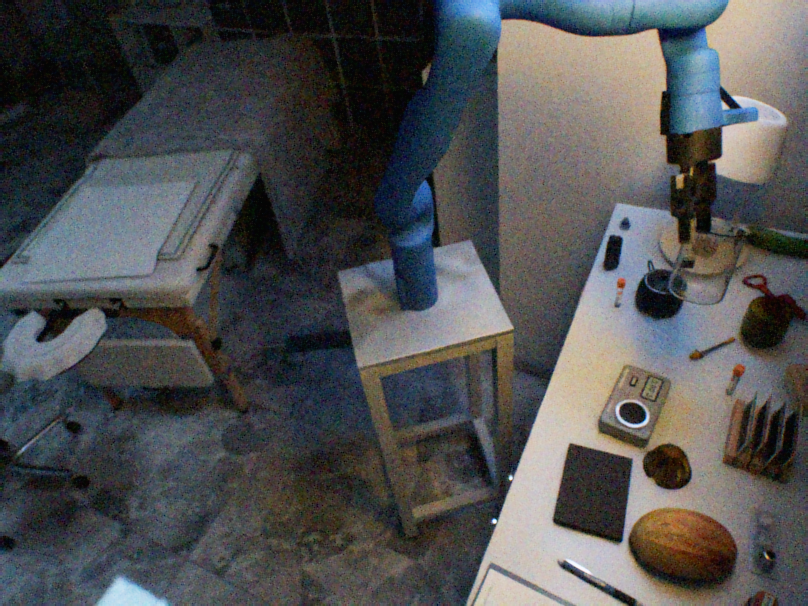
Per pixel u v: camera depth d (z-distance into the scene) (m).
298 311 2.696
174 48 4.091
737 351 1.166
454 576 1.788
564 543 0.942
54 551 2.000
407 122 0.950
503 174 1.708
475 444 2.100
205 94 2.619
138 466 2.203
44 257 1.880
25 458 2.290
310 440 2.194
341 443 2.169
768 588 0.862
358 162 3.559
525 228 1.810
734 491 0.969
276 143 2.446
